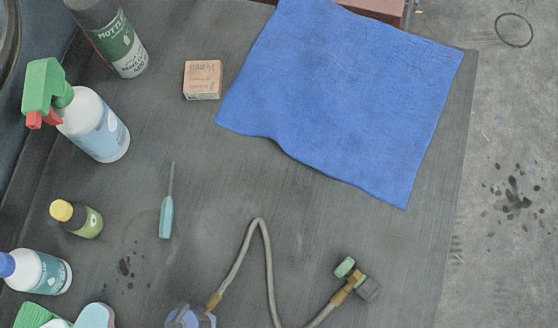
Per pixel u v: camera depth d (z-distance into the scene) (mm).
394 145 707
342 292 631
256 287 653
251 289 653
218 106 734
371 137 705
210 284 656
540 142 1650
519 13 1816
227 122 725
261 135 713
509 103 1698
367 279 629
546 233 1553
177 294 653
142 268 664
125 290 656
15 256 548
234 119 726
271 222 679
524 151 1642
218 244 672
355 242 668
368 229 673
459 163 697
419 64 746
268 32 770
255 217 682
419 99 727
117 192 698
